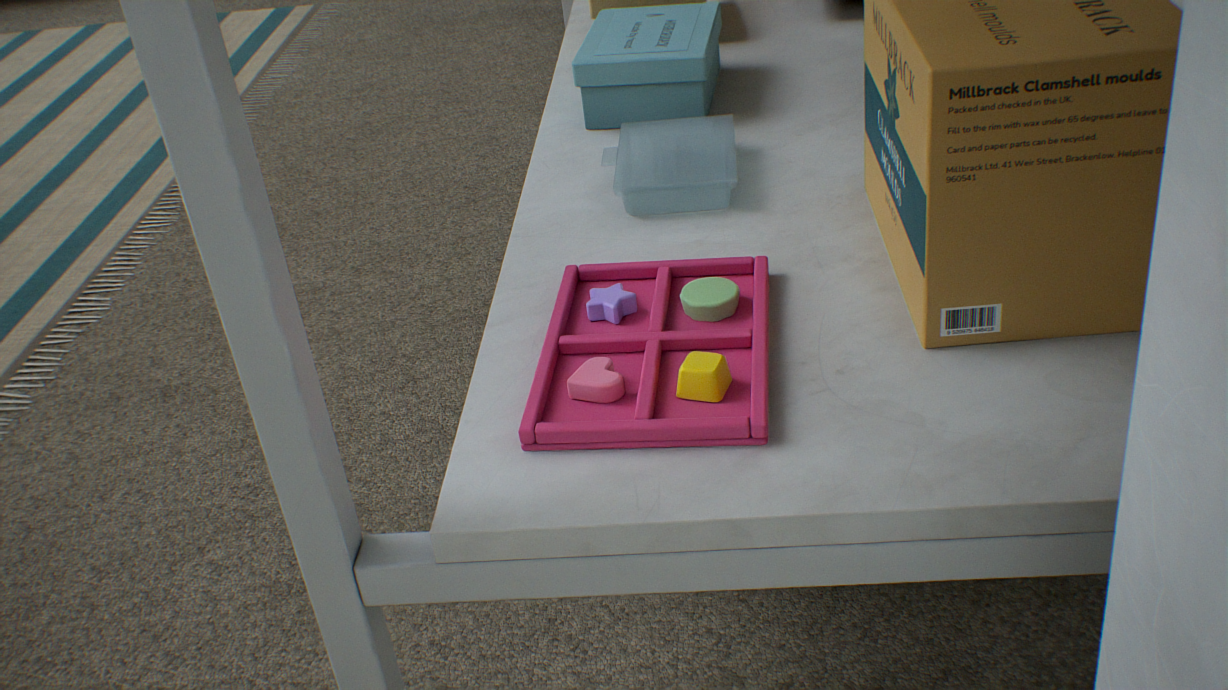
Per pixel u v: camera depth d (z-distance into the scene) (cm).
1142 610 43.7
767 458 58.8
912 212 64.6
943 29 61.7
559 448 61.0
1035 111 58.1
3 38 207.7
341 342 109.7
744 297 71.0
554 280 76.1
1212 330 35.5
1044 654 70.7
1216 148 34.4
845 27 109.5
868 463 57.6
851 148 87.6
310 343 110.2
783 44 107.6
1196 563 38.0
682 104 93.6
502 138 145.9
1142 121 58.2
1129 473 44.2
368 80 169.1
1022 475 55.7
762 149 89.2
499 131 147.9
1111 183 59.9
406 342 108.4
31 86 183.3
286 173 144.3
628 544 56.5
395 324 111.4
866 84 77.2
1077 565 55.7
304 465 55.2
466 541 57.0
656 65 91.9
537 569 57.6
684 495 57.2
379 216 131.3
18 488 96.2
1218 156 34.2
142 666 78.1
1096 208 60.6
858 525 55.2
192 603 82.6
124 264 128.4
